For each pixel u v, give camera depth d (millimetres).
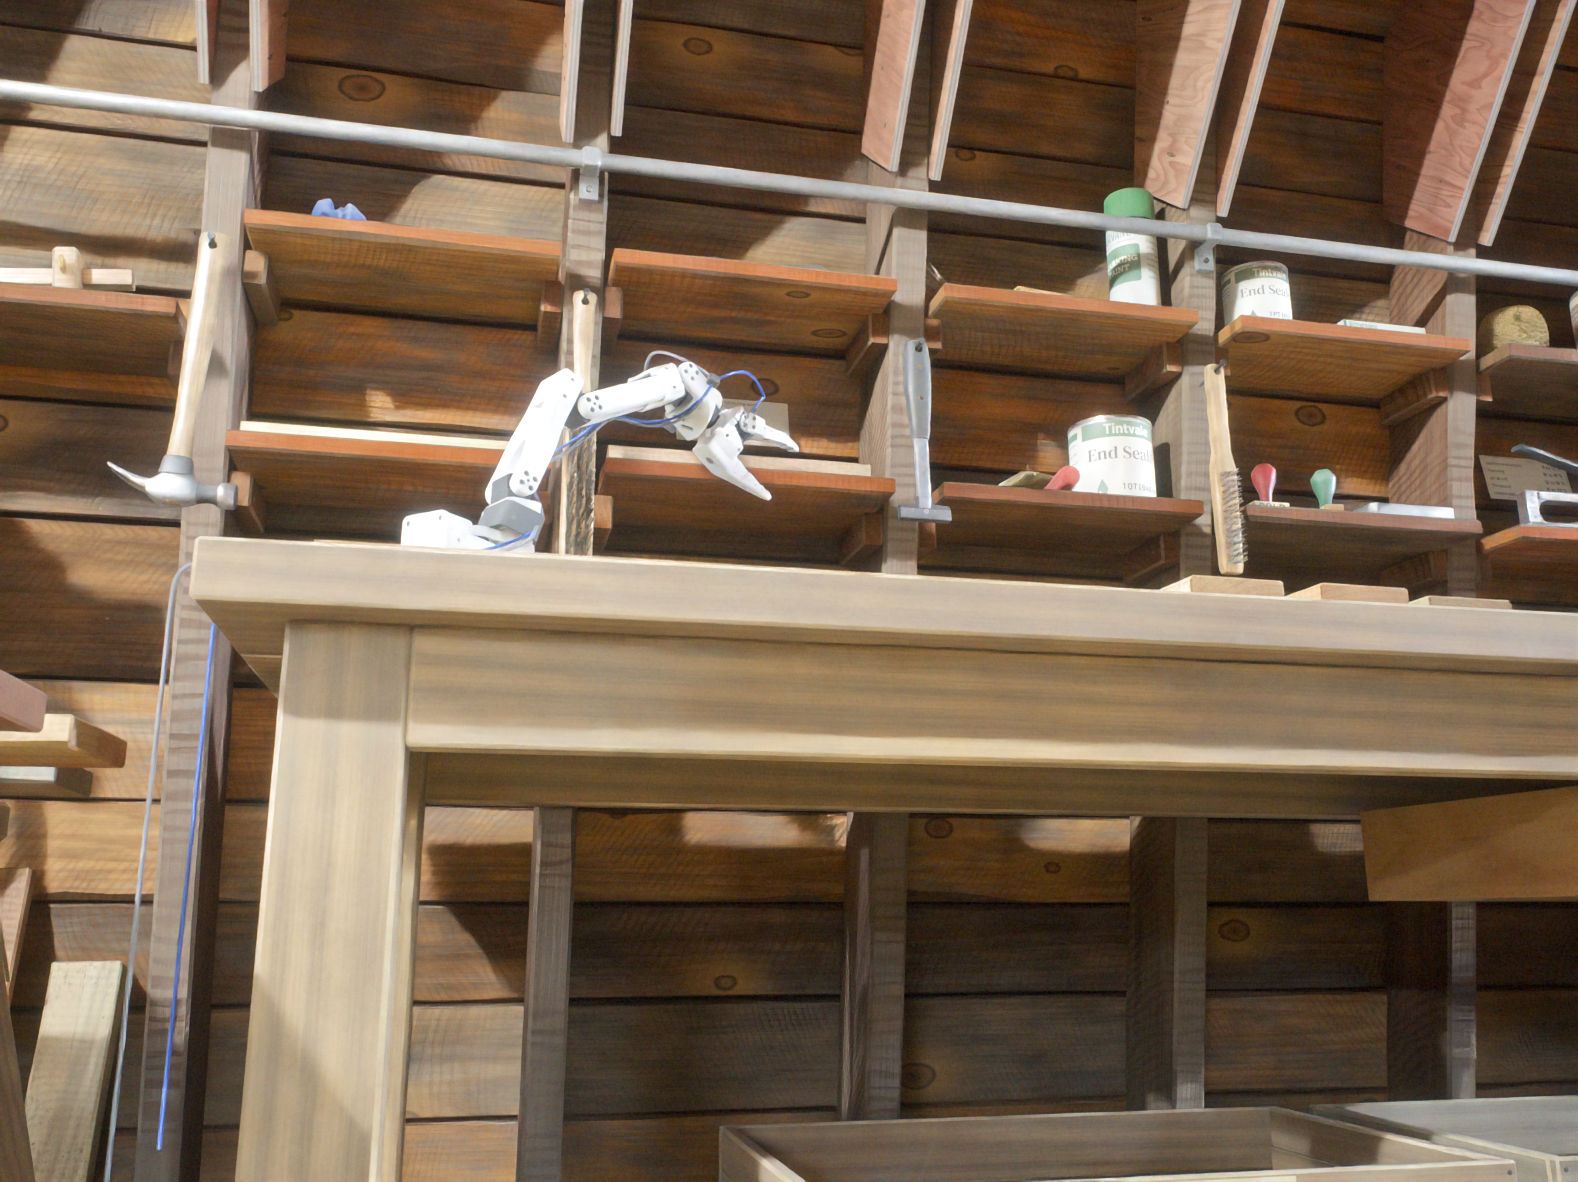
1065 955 1836
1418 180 1942
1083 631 1046
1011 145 1897
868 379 1785
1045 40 1919
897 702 1051
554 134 1755
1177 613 1068
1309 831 1929
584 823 1706
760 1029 1737
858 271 1834
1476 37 1840
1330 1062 1911
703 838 1738
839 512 1679
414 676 974
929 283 1856
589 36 1636
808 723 1031
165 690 1609
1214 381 1740
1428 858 1436
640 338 1785
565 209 1714
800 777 1511
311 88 1692
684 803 1475
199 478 1504
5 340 1517
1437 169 1903
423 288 1635
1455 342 1821
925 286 1854
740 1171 1233
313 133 1529
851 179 1841
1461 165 1856
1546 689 1188
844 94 1848
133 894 1587
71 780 1203
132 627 1607
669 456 1626
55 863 1570
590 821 1708
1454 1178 1122
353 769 950
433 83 1726
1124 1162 1417
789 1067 1742
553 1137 1542
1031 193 1899
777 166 1819
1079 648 1077
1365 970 1934
